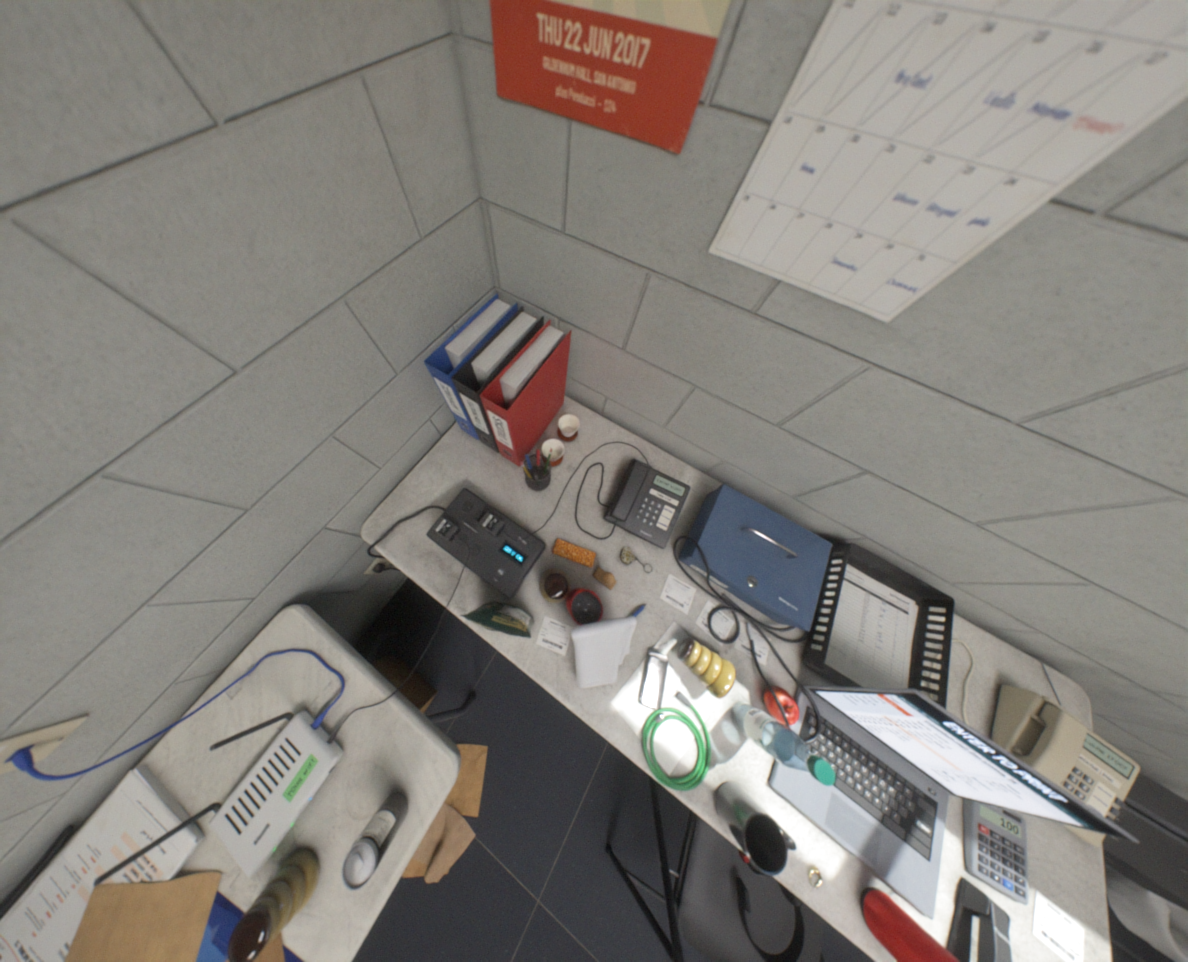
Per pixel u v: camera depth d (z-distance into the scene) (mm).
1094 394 357
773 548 725
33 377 294
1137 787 785
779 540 734
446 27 427
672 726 653
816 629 731
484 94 473
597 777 1166
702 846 772
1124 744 812
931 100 273
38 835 537
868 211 344
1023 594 626
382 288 548
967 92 261
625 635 585
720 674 628
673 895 762
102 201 277
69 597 403
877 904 534
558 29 371
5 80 221
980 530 570
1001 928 515
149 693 576
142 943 514
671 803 1140
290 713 631
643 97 375
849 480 651
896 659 708
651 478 827
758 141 352
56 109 241
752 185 380
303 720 623
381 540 792
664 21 322
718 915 723
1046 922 548
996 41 240
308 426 566
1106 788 591
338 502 738
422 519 827
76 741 508
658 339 647
